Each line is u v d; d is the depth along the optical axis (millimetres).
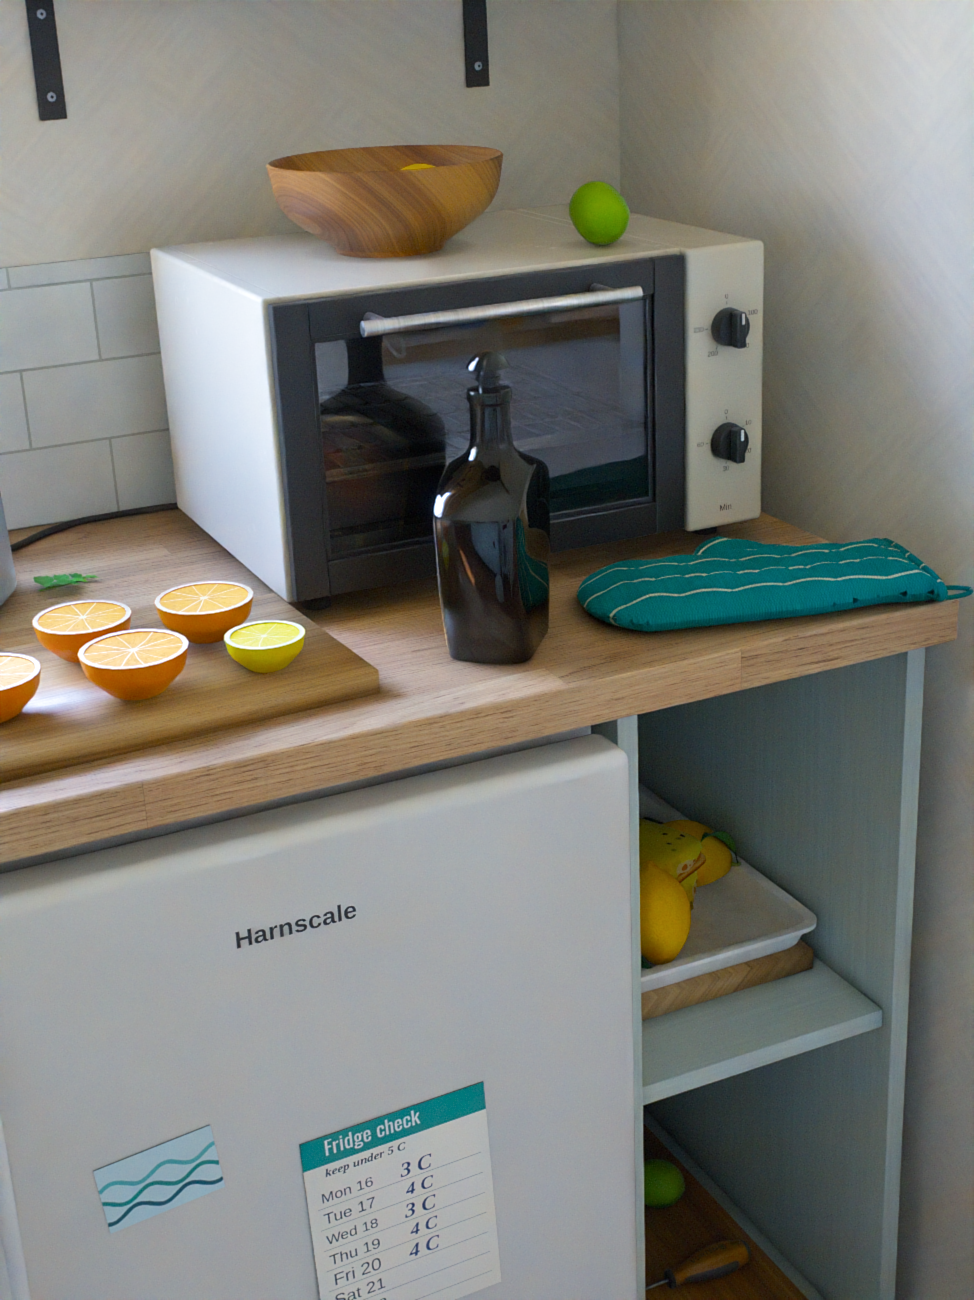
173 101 1666
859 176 1519
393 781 1303
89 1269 1269
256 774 1214
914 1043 1691
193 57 1661
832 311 1590
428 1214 1384
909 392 1513
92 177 1656
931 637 1435
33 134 1622
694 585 1401
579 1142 1430
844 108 1521
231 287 1417
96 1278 1274
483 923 1323
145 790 1183
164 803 1192
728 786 1797
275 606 1432
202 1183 1286
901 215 1479
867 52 1479
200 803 1203
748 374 1546
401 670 1342
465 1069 1358
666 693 1340
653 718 1916
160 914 1207
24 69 1602
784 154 1611
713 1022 1609
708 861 1754
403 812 1266
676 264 1480
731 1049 1568
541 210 1739
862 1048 1662
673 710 1872
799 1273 1851
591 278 1451
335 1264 1360
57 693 1280
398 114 1761
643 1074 1539
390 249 1502
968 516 1474
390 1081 1331
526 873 1326
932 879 1615
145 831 1254
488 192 1497
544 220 1675
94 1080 1224
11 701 1206
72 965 1190
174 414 1649
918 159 1446
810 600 1393
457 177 1457
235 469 1501
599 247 1513
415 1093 1345
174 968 1224
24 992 1182
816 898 1685
